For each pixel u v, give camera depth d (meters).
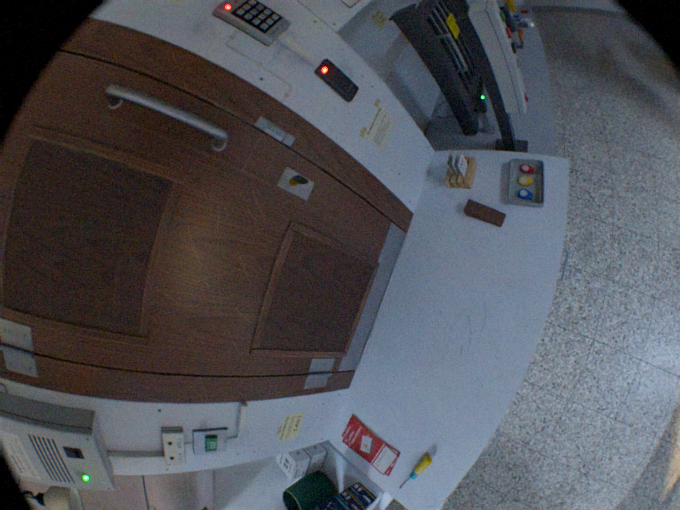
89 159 0.116
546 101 0.448
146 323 0.251
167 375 0.297
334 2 0.233
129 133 0.149
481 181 0.537
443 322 0.555
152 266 0.242
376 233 0.579
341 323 0.585
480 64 0.295
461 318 0.526
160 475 0.397
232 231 0.328
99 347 0.193
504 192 0.490
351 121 0.408
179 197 0.247
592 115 0.610
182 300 0.296
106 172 0.146
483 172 0.534
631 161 0.485
